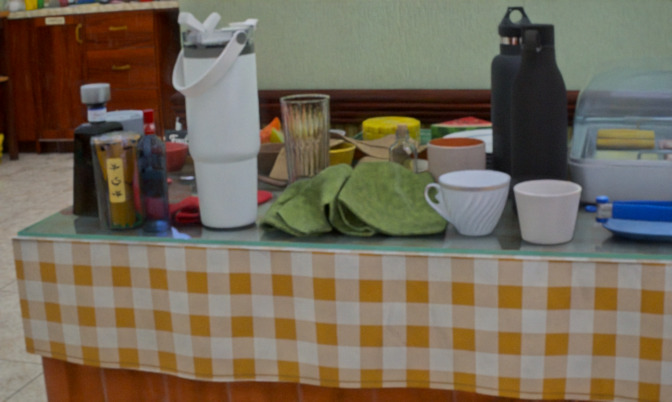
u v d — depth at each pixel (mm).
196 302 1321
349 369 1282
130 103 6159
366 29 1956
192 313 1325
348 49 1974
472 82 1926
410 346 1264
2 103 6431
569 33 1854
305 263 1273
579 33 1849
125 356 1378
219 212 1348
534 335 1210
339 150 1628
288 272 1285
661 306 1161
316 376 1301
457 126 1762
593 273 1182
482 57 1909
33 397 2783
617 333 1190
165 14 6130
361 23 1955
